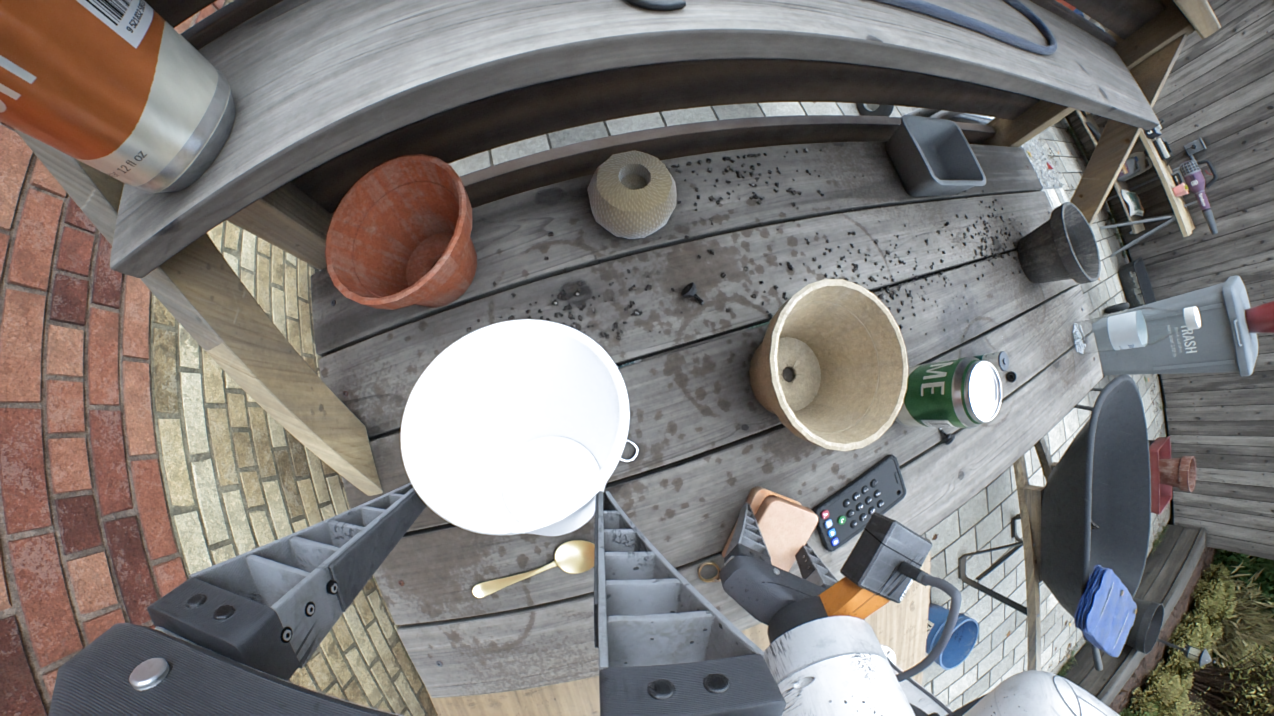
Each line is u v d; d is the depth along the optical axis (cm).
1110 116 19.6
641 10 11.6
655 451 34.4
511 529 11.0
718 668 5.4
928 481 36.4
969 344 39.3
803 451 35.6
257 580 6.0
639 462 34.1
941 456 37.0
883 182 40.7
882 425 25.6
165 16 7.4
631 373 35.0
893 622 47.2
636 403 34.7
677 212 37.3
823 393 34.7
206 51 9.9
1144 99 21.0
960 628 110.5
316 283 33.2
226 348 16.4
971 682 121.5
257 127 9.7
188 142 7.6
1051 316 42.2
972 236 41.3
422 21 10.9
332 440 26.1
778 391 25.0
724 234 37.5
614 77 28.7
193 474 51.4
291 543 7.3
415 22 10.8
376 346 33.1
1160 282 151.0
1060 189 170.3
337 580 6.9
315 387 25.6
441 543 31.5
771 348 25.4
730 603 33.1
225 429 64.6
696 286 36.5
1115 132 28.1
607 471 12.2
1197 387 131.1
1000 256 41.9
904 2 13.2
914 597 48.0
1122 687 94.5
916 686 34.0
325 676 64.2
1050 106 35.9
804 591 21.2
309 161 11.1
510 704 41.1
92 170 7.1
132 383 40.2
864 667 13.0
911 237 40.0
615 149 40.2
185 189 9.1
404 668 96.9
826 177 39.7
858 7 13.2
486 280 34.9
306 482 91.6
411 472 11.9
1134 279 157.4
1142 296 153.9
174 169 7.7
